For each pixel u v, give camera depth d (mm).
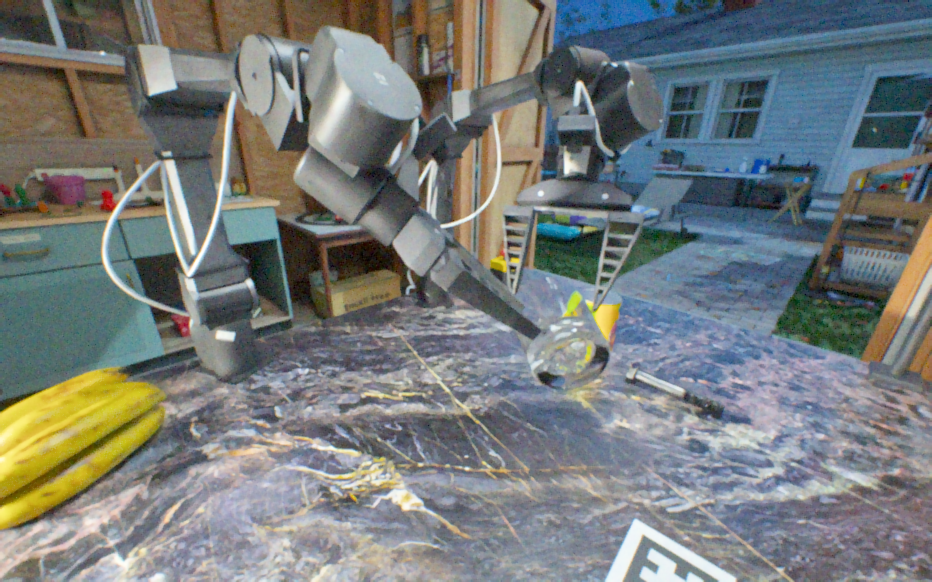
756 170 6387
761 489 416
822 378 623
